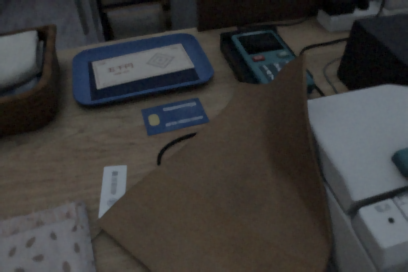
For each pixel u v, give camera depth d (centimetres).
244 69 49.1
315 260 28.7
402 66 38.6
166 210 34.1
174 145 42.9
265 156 38.8
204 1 57.7
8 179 39.4
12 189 38.4
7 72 42.1
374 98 30.7
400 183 24.8
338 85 51.0
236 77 52.4
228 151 41.0
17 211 36.4
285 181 34.6
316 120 28.7
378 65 42.6
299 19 65.3
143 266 32.2
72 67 52.3
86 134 44.4
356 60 46.8
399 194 24.2
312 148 27.5
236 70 51.5
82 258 30.1
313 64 54.7
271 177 36.9
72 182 39.1
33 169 40.5
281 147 34.0
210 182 36.6
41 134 44.6
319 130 27.9
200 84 50.2
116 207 35.2
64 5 270.7
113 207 35.3
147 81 51.2
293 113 29.9
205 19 60.3
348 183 24.5
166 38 58.5
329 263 29.5
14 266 28.6
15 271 28.3
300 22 62.2
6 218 35.8
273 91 39.2
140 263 32.4
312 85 45.8
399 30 43.3
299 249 30.2
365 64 45.1
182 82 51.1
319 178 27.6
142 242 32.1
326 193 27.7
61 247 29.9
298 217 31.7
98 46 59.3
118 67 53.8
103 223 34.1
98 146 43.0
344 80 50.7
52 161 41.3
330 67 54.2
